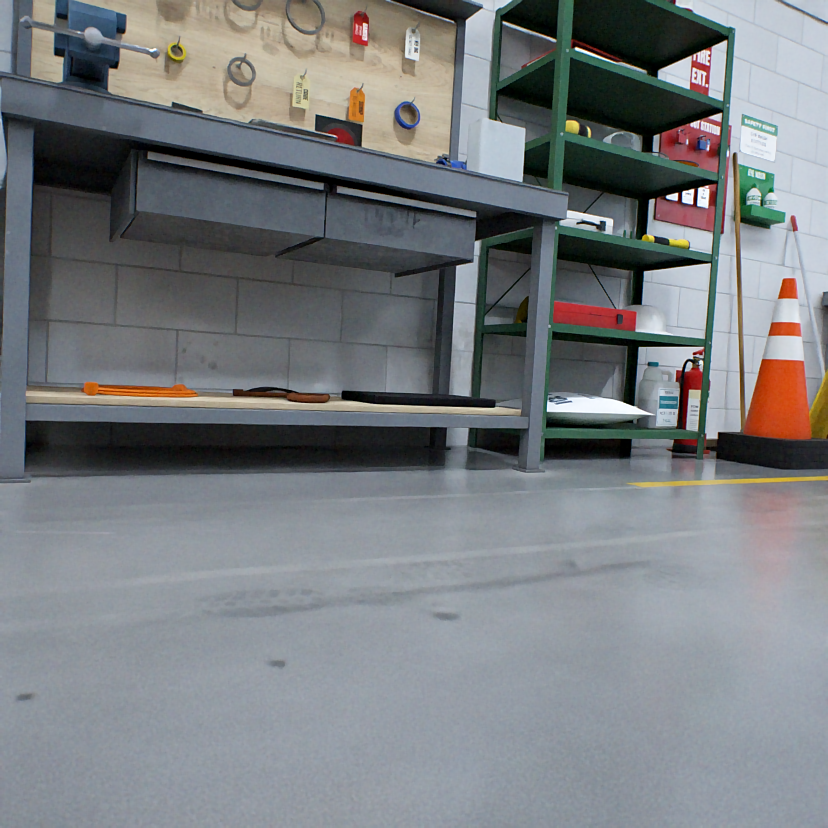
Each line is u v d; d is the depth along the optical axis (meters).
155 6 2.326
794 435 2.960
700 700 0.705
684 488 2.177
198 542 1.206
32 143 1.617
